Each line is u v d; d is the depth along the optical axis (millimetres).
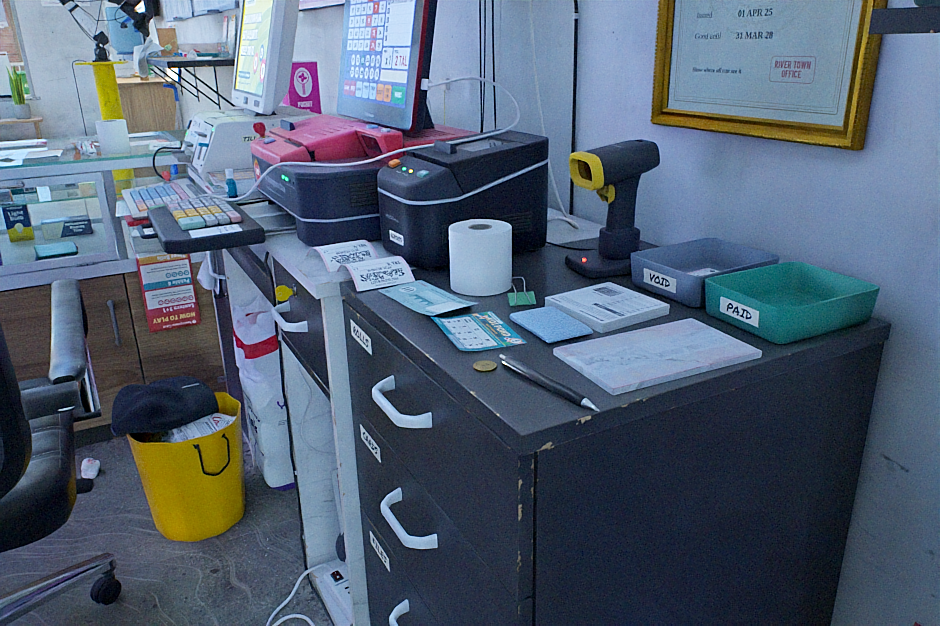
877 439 870
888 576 890
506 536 659
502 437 629
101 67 3998
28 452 854
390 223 1052
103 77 4017
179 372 2085
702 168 1036
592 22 1190
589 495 663
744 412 734
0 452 823
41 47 7135
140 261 1939
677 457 706
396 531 842
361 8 1312
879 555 896
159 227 1180
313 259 1087
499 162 1011
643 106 1120
